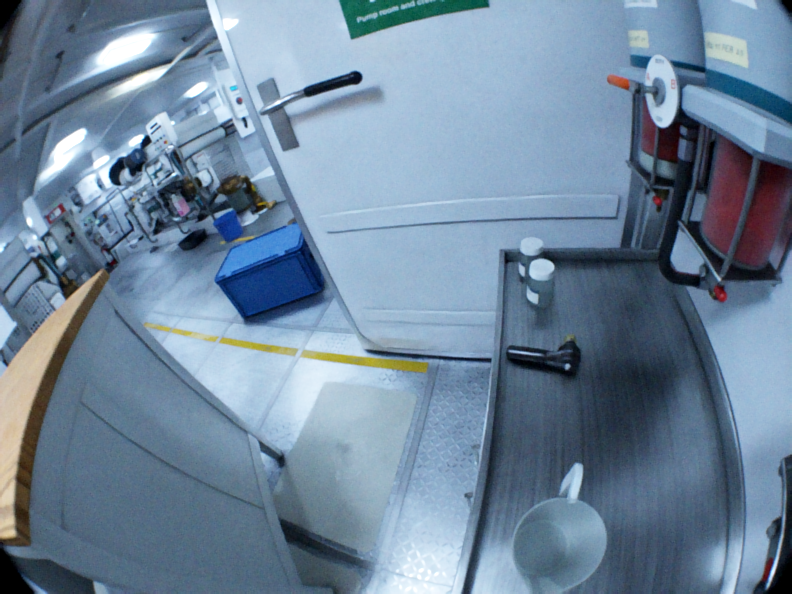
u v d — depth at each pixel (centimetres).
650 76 22.4
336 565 67.7
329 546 72.8
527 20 40.8
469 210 72.7
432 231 81.4
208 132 312.1
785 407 13.5
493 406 41.9
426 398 108.1
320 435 105.6
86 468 23.0
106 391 36.5
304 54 55.5
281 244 167.2
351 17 47.9
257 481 71.6
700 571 13.5
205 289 223.8
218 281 159.0
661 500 24.9
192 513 39.9
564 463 34.6
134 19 74.4
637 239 62.0
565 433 37.8
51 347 26.9
